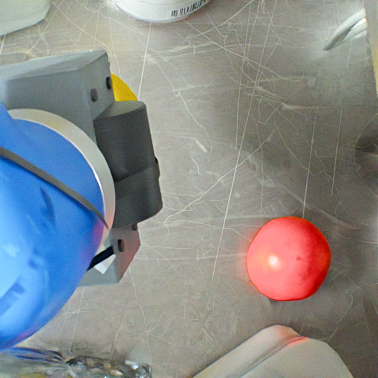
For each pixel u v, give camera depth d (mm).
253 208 696
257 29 706
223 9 706
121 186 447
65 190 370
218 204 695
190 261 691
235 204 696
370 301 695
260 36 706
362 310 694
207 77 702
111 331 685
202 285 690
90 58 458
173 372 685
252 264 659
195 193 695
